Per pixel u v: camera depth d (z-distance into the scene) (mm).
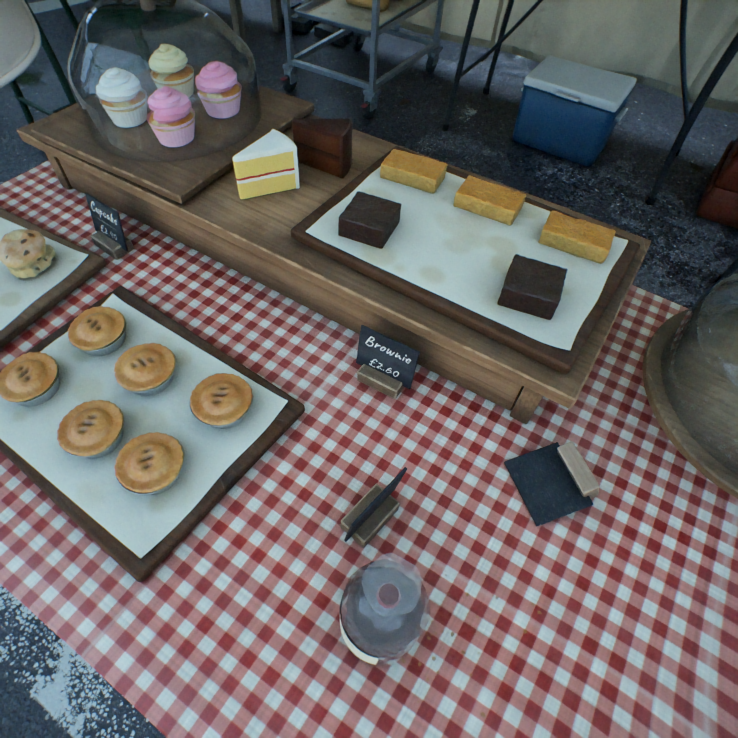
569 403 513
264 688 431
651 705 432
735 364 558
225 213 664
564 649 454
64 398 575
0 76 915
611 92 2054
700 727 428
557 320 543
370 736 413
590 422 596
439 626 464
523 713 425
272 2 2886
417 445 572
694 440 499
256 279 709
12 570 481
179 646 448
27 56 939
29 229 746
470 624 465
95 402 546
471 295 562
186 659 442
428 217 641
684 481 554
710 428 508
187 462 533
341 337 663
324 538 508
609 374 638
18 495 525
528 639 459
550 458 551
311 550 501
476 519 524
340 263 614
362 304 590
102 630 453
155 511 501
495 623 466
